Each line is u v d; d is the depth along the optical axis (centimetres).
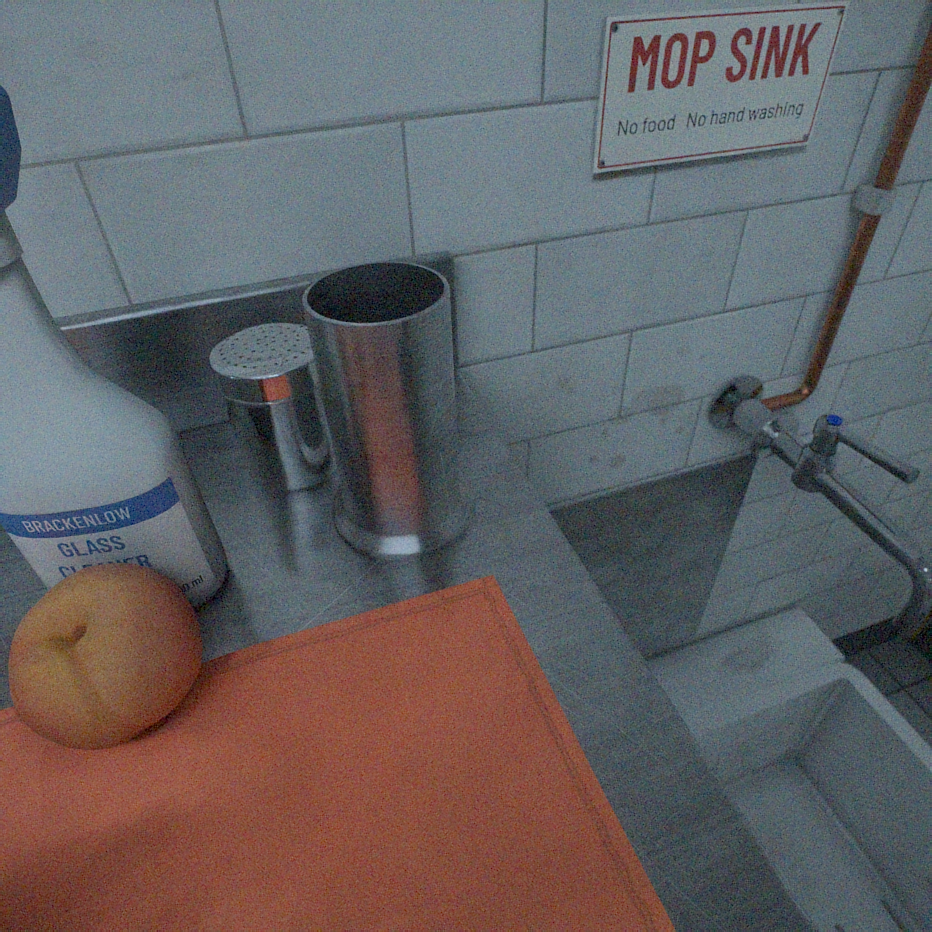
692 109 47.4
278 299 44.4
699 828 26.3
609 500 72.9
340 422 33.4
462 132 43.8
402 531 37.6
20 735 29.5
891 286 67.8
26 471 27.7
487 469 44.0
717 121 48.7
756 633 103.9
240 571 37.7
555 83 43.8
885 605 123.4
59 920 24.2
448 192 46.1
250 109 38.9
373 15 38.0
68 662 25.3
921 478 96.5
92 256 40.9
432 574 37.1
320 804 27.5
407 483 35.3
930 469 95.7
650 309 58.9
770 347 67.4
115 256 41.4
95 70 35.2
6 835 26.7
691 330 62.2
